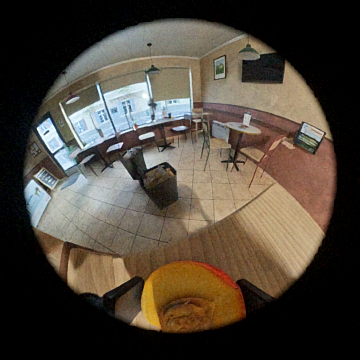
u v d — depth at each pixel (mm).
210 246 78
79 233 864
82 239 808
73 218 1038
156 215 1113
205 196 1253
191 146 2364
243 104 1264
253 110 1144
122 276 56
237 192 1227
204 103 2275
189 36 653
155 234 936
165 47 940
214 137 2513
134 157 1318
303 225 60
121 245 828
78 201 1325
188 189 1373
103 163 2318
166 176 959
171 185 959
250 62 657
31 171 964
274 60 383
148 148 2561
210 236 85
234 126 1211
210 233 88
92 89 1205
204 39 711
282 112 728
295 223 67
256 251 63
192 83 1938
